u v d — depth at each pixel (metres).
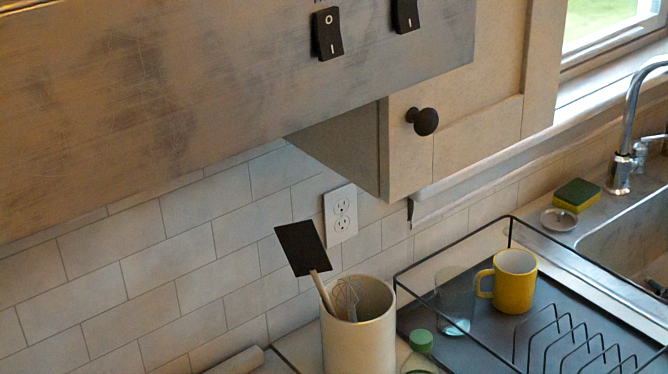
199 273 1.233
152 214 1.132
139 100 0.528
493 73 0.971
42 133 0.495
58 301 1.094
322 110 0.633
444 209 1.554
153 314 1.209
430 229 1.559
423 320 1.431
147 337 1.220
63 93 0.493
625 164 1.709
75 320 1.124
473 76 0.950
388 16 0.636
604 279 1.508
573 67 1.791
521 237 1.634
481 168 1.509
